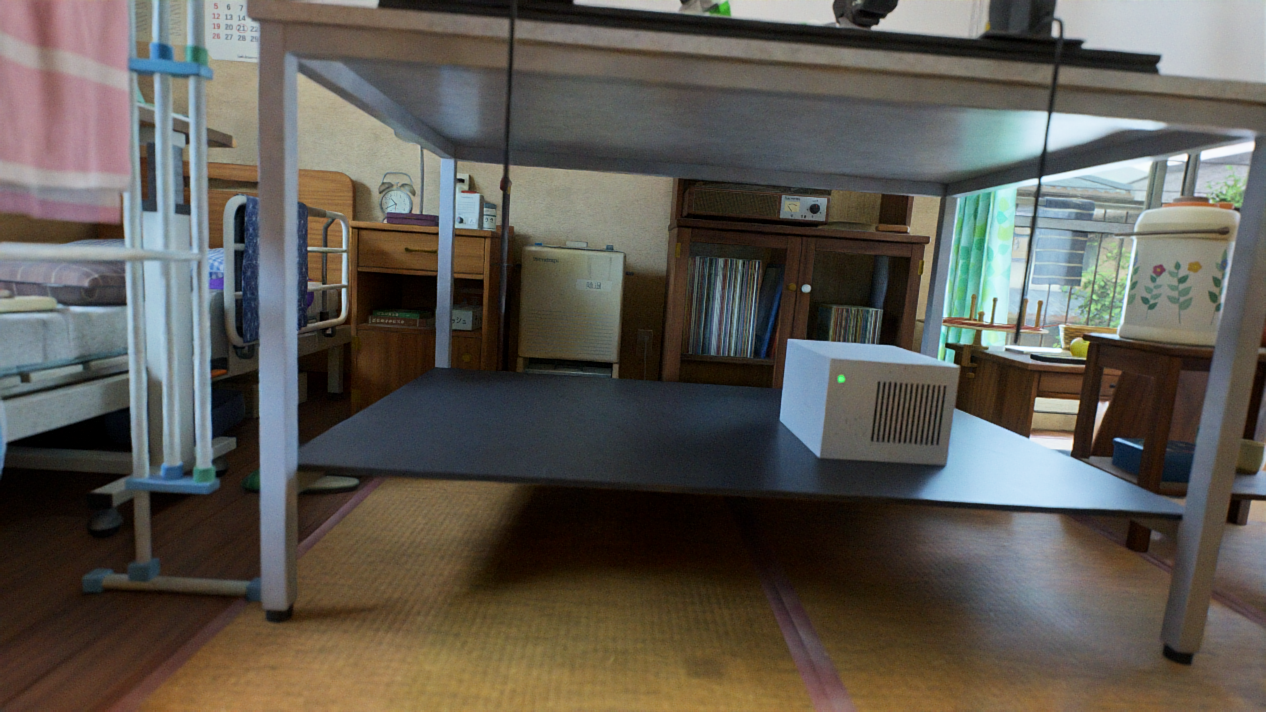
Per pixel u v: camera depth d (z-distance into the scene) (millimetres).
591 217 2432
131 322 958
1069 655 1027
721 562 1266
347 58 873
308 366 2485
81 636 900
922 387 1183
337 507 1399
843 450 1194
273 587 957
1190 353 1386
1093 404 1633
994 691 921
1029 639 1065
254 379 2100
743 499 1620
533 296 2163
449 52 866
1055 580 1290
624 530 1385
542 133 1502
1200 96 897
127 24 768
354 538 1259
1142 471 1449
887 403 1184
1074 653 1033
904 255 2074
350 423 1207
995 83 894
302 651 902
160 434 1300
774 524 1475
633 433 1276
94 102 732
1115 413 1728
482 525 1361
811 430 1249
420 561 1185
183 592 1017
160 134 924
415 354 2026
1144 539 1451
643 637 993
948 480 1114
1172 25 1160
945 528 1524
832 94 889
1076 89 899
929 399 1186
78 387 1204
